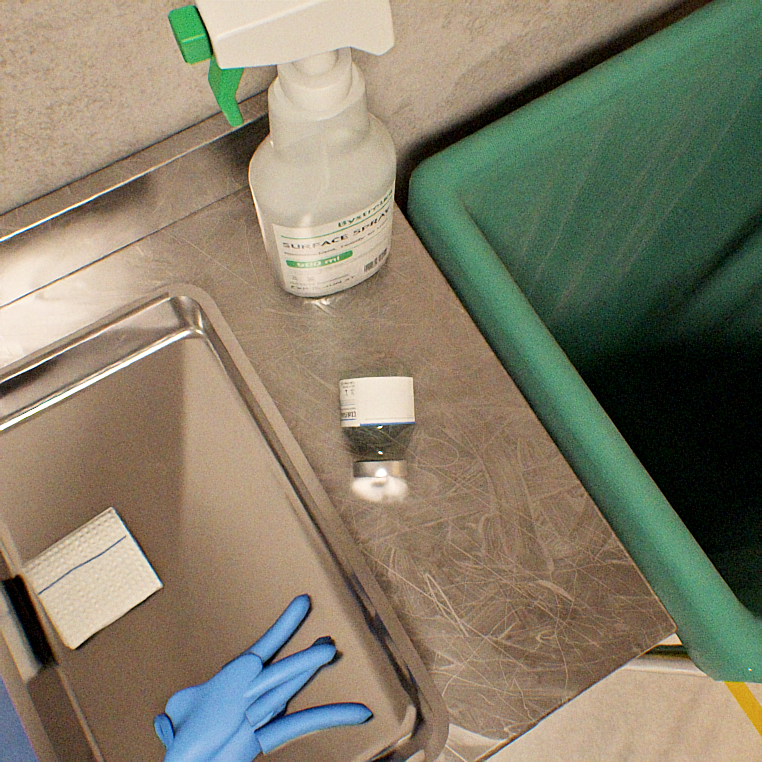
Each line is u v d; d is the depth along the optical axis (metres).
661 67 0.688
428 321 0.610
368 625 0.549
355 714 0.523
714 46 0.706
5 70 0.458
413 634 0.551
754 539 0.936
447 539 0.568
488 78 0.731
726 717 1.376
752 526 0.965
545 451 0.586
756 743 1.368
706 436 1.269
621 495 0.592
